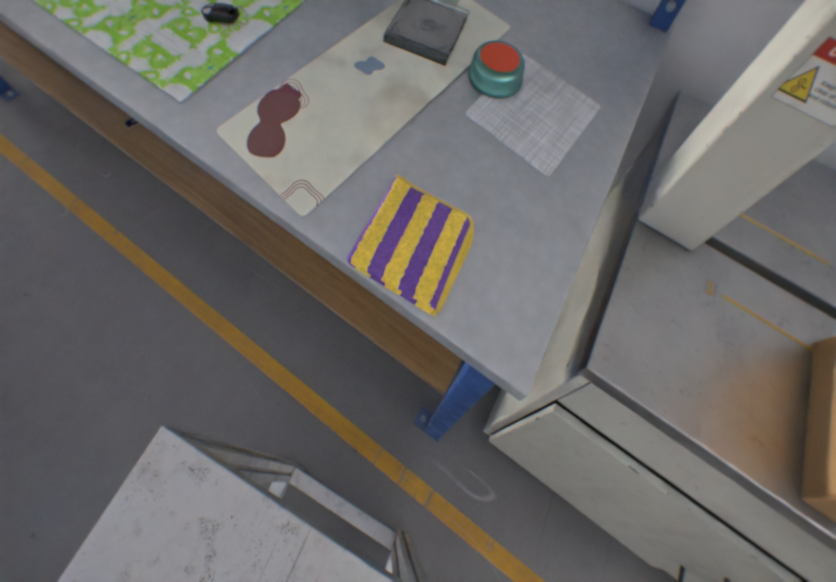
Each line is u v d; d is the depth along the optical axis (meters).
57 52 0.572
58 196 1.382
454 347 0.449
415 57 0.633
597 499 0.842
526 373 0.433
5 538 0.970
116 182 1.428
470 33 0.672
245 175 0.511
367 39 0.641
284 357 1.218
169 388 1.150
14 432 1.067
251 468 0.695
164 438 0.443
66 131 1.503
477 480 1.121
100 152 1.477
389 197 0.506
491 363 0.434
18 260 1.271
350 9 0.676
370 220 0.491
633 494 0.693
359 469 1.105
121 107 0.567
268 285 1.313
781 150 0.429
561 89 0.635
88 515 1.005
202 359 1.193
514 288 0.477
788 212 0.638
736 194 0.489
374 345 1.260
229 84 0.576
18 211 1.344
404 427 1.163
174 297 1.267
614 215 0.810
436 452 1.142
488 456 1.151
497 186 0.541
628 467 0.622
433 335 0.463
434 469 1.123
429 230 0.492
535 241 0.508
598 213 0.537
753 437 0.477
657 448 0.557
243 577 0.397
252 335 1.238
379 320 1.083
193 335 1.221
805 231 0.624
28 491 1.015
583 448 0.679
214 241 1.364
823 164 0.694
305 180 0.511
